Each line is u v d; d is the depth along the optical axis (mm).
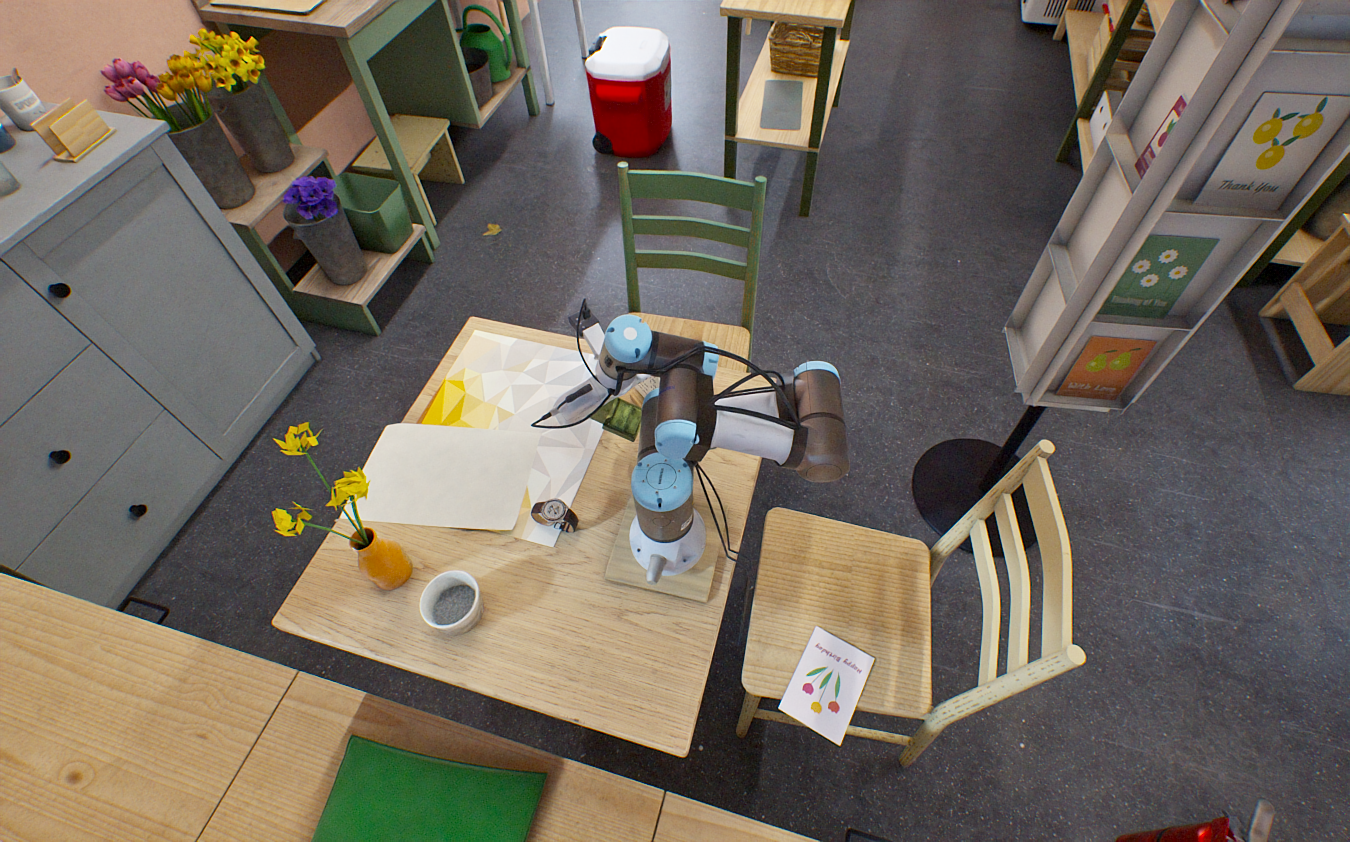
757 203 1553
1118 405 1413
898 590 1355
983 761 1564
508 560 1102
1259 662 1685
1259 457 2045
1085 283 1205
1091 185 1245
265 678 1277
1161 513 1939
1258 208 1029
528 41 3797
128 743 1213
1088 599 1791
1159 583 1813
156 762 1194
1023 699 1644
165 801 1156
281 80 2451
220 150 2038
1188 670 1677
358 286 2342
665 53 2831
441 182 2996
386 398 2257
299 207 2046
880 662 1271
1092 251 1244
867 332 2392
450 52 2599
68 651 1316
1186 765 1551
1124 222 1096
